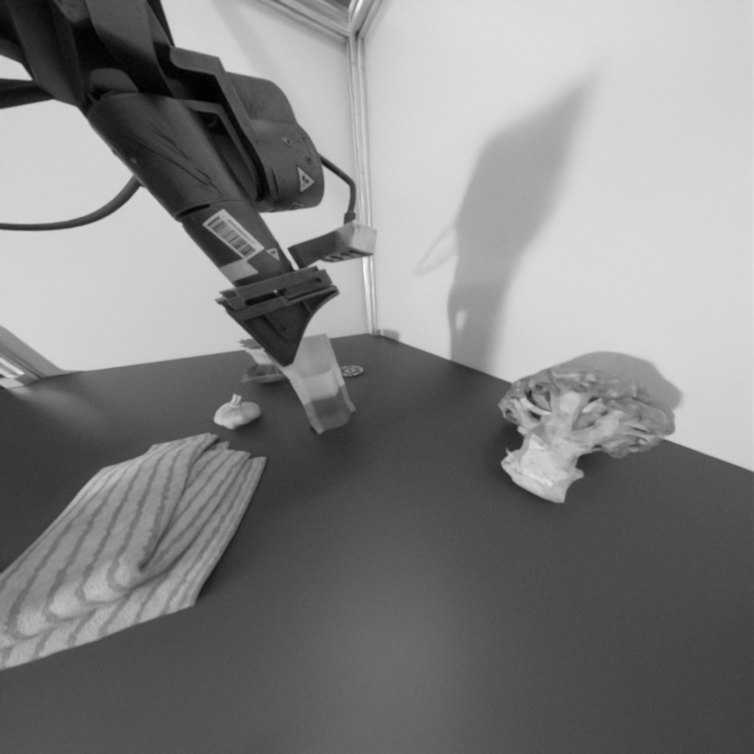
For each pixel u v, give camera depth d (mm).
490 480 211
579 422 203
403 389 394
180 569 142
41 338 447
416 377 443
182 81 111
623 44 189
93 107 96
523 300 339
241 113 120
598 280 259
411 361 533
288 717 98
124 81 104
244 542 164
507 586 138
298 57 399
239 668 110
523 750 90
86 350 490
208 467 212
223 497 195
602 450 228
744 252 179
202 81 111
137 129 101
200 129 114
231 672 109
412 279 544
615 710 98
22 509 192
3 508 193
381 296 707
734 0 149
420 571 146
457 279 429
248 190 153
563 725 95
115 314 479
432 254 460
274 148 135
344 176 168
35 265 393
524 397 228
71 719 98
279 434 282
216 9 337
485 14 256
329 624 124
